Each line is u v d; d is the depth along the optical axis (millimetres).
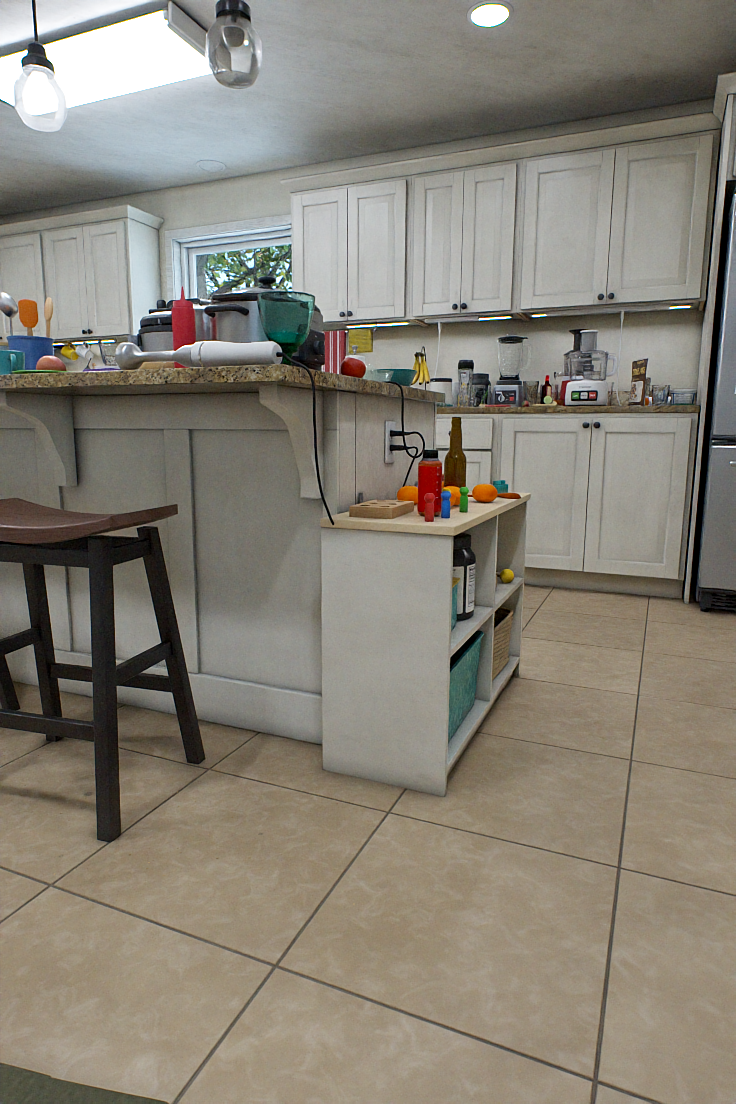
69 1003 952
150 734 1795
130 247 4572
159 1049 882
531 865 1261
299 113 3600
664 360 3676
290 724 1765
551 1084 838
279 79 3253
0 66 3021
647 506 3210
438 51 3005
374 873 1236
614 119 3594
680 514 3158
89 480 1934
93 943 1063
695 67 3123
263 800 1478
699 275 3266
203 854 1288
